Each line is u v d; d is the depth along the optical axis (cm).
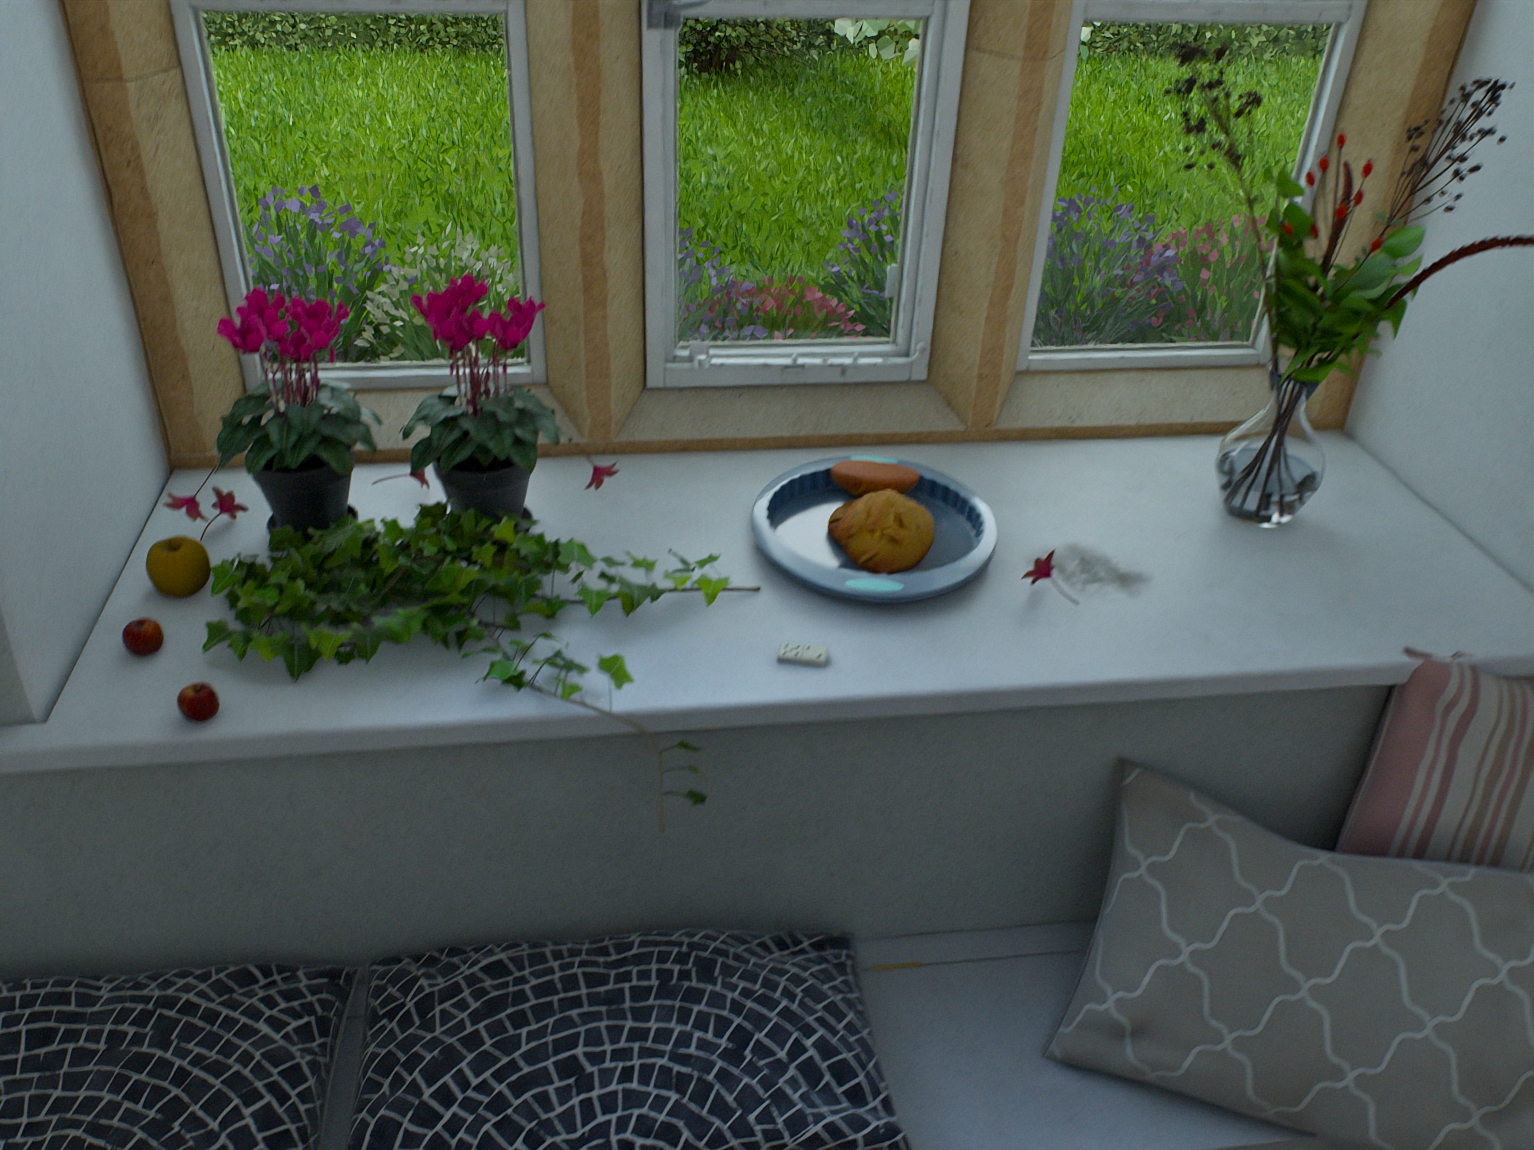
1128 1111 129.4
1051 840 142.8
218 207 147.4
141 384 146.2
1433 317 156.9
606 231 147.2
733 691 122.4
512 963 130.9
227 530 143.9
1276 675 128.5
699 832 134.5
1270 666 128.8
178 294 144.6
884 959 144.7
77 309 128.0
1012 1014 138.9
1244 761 140.3
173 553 130.3
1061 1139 126.5
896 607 135.5
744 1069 120.0
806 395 167.7
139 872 126.7
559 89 139.8
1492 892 127.3
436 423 133.6
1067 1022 132.3
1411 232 134.9
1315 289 145.9
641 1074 119.8
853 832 137.7
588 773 127.9
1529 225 140.3
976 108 149.8
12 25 115.9
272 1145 114.4
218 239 149.3
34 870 124.7
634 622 131.5
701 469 160.0
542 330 160.9
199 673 121.9
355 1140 115.8
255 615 125.5
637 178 150.1
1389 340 165.5
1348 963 124.6
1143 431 172.0
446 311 133.2
